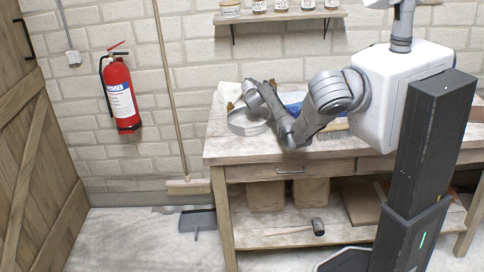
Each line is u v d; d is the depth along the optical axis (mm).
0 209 1614
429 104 872
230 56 1981
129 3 1835
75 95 2128
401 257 1146
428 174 1001
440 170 1030
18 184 1755
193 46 1954
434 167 1001
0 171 1640
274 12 1745
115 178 2462
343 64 1987
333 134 1552
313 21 1865
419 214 1088
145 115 2194
